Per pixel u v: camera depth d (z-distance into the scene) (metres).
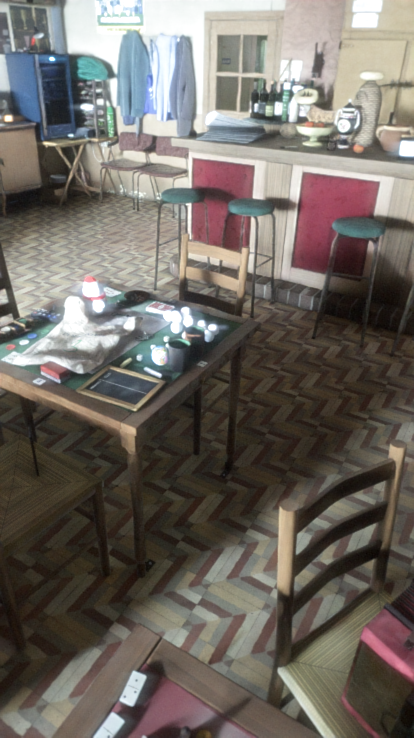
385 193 3.429
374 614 1.276
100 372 1.651
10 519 1.507
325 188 3.614
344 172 3.506
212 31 5.399
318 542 1.098
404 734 0.893
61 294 4.037
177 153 6.088
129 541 2.011
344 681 1.138
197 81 5.719
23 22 5.881
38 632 1.688
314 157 3.453
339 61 4.839
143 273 4.465
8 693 1.526
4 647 1.643
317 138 4.002
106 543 1.791
